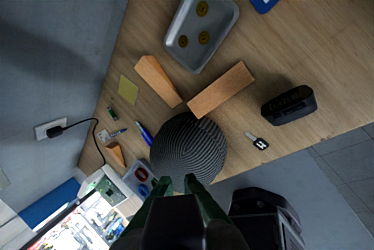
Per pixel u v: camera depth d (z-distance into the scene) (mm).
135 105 458
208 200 145
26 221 865
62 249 2471
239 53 267
